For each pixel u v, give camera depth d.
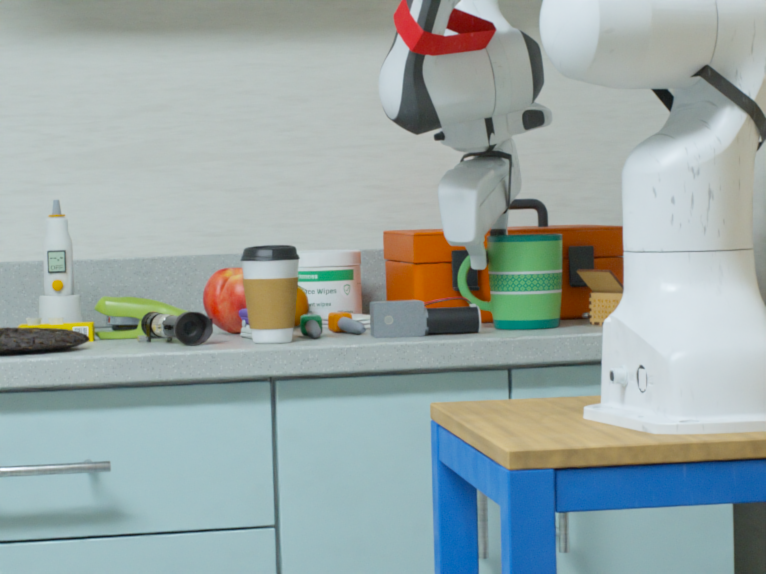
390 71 2.375
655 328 1.779
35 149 2.811
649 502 1.664
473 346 2.426
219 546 2.391
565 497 1.656
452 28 2.381
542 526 1.652
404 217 2.928
